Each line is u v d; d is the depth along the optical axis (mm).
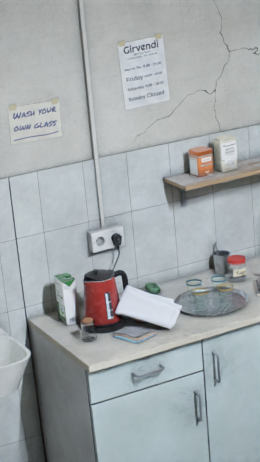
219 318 4574
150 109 4789
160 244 4962
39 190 4630
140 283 4963
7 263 4642
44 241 4697
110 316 4528
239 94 4977
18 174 4581
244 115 5015
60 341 4490
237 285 4897
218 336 4536
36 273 4715
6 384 4360
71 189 4697
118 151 4767
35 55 4488
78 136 4664
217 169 4900
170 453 4569
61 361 4511
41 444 4928
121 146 4768
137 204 4860
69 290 4598
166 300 4552
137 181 4833
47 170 4625
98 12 4569
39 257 4704
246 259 5191
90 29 4571
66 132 4634
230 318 4564
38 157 4603
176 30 4755
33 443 4908
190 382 4527
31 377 4824
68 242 4750
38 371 4786
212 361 4552
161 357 4432
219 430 4658
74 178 4691
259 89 5019
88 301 4526
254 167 4914
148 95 4766
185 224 4997
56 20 4493
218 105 4940
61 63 4549
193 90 4864
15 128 4524
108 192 4781
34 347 4760
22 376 4427
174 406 4520
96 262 4835
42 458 4948
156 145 4842
